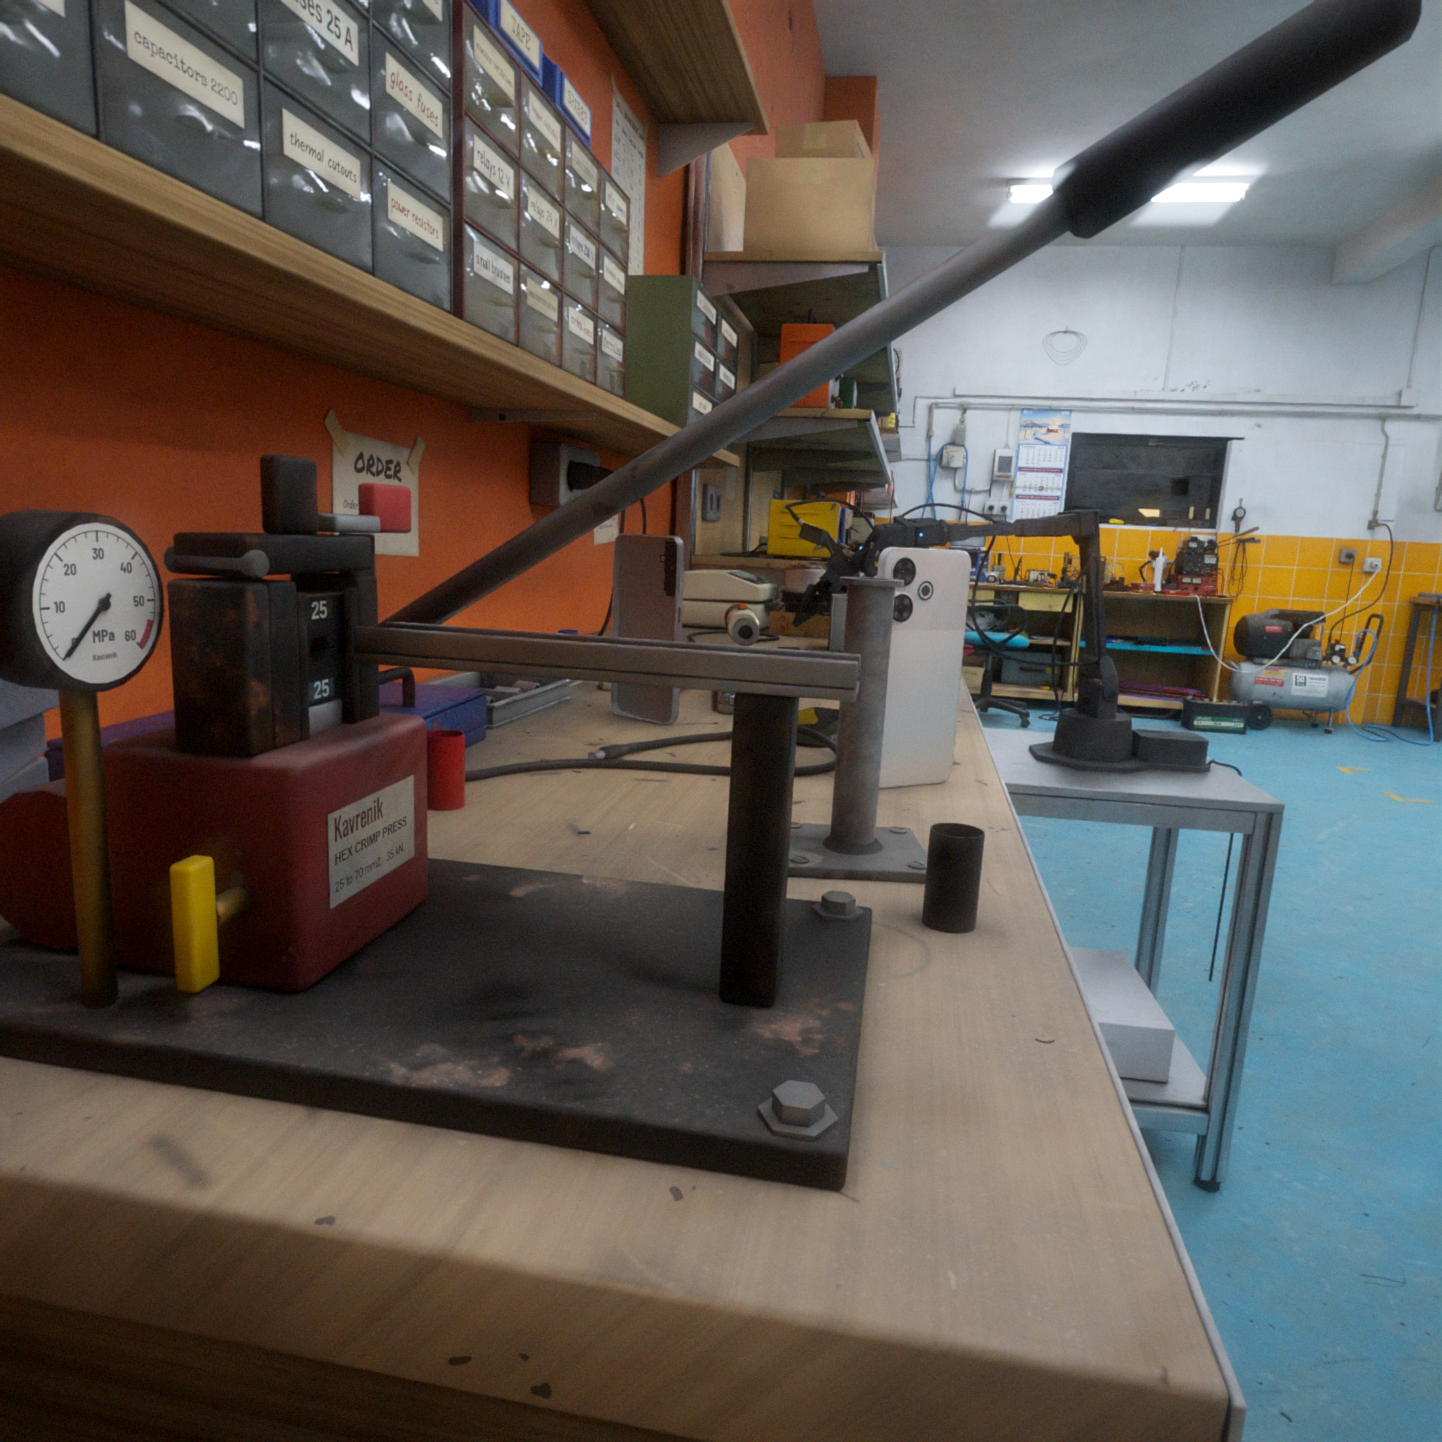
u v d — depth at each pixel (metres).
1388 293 6.182
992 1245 0.249
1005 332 6.619
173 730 0.353
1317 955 2.685
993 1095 0.317
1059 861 3.381
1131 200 0.347
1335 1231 1.581
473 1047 0.307
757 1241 0.246
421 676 1.089
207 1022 0.314
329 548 0.355
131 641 0.310
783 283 2.030
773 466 2.854
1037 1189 0.271
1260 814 1.542
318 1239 0.244
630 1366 0.234
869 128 4.257
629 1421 0.237
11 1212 0.261
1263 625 6.114
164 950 0.339
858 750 0.525
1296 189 5.272
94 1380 0.306
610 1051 0.309
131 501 0.665
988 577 6.469
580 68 1.411
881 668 0.519
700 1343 0.229
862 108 4.249
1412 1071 2.094
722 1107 0.282
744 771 0.328
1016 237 0.357
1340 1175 1.727
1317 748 5.657
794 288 2.232
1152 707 6.734
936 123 4.667
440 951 0.374
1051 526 1.658
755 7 2.619
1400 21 0.322
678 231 2.022
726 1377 0.229
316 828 0.331
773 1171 0.268
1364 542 6.352
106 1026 0.309
